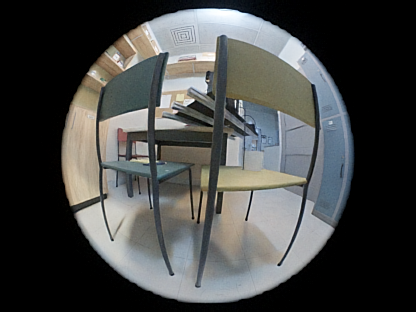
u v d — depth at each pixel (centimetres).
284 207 71.2
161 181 24.1
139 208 61.7
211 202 17.1
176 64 119.2
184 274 18.9
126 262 13.3
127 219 43.9
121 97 19.0
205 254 15.5
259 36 67.7
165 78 146.1
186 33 81.6
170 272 17.1
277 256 22.6
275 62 13.0
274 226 48.2
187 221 58.6
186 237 43.2
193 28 70.1
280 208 71.0
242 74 13.9
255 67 13.5
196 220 60.9
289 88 14.7
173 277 16.0
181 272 19.8
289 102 15.5
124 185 98.1
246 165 42.8
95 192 40.0
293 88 14.7
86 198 28.2
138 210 58.6
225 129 65.8
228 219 63.4
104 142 52.7
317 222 30.4
